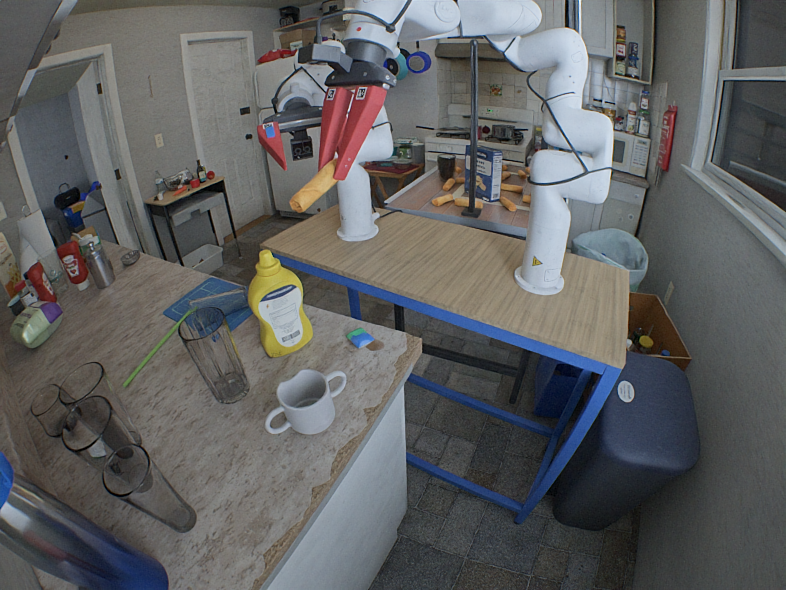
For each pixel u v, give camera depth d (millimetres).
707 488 632
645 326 1452
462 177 1598
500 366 1500
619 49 1724
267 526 347
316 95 658
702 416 816
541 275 744
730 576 364
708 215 1023
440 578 927
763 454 450
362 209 980
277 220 3643
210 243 3099
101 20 1363
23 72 219
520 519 1035
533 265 745
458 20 409
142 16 1635
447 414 1551
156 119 2168
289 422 452
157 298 784
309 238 1048
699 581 455
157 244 2539
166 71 2067
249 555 311
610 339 614
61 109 3124
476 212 1182
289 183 3320
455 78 2686
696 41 947
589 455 845
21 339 555
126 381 530
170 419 477
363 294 2389
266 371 574
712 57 861
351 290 1492
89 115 1960
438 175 1632
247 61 2797
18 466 254
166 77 2092
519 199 1334
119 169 2074
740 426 585
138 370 560
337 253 955
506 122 2638
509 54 624
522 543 1002
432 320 2128
